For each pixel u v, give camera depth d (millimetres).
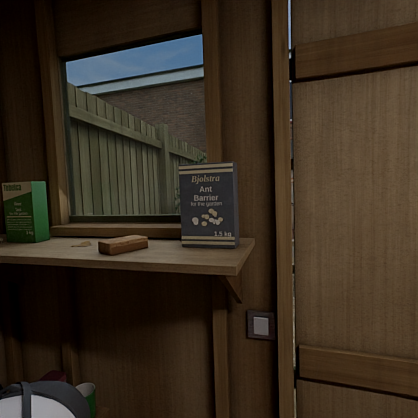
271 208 849
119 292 1032
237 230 726
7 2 1071
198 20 867
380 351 796
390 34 713
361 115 762
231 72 851
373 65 729
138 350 1028
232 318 913
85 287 1075
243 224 878
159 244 786
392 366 773
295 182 826
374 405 813
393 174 752
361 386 801
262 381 901
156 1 901
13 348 1162
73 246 793
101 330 1070
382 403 806
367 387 797
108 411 1016
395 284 771
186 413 991
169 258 624
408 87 727
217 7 832
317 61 766
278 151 793
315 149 803
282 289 820
